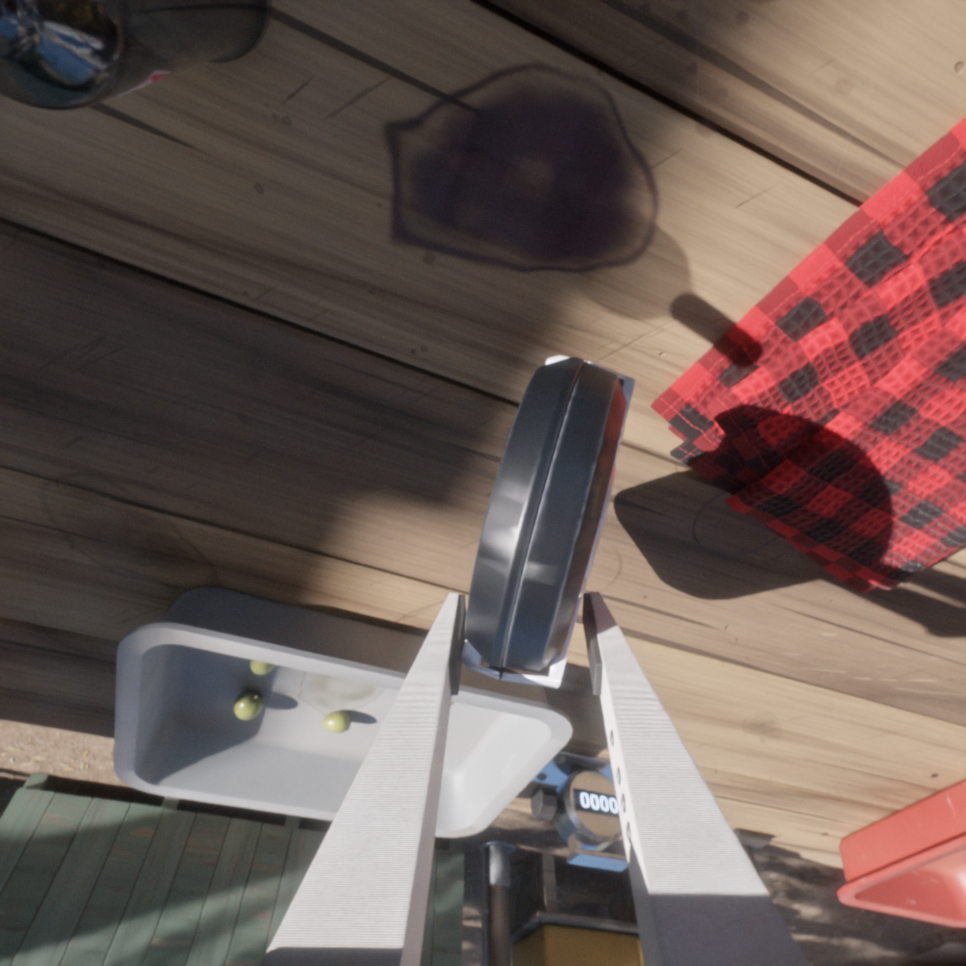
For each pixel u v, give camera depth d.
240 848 2.387
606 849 2.858
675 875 0.104
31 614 0.401
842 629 0.420
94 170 0.234
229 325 0.274
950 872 0.690
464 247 0.254
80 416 0.304
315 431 0.311
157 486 0.333
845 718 0.495
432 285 0.264
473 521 0.352
